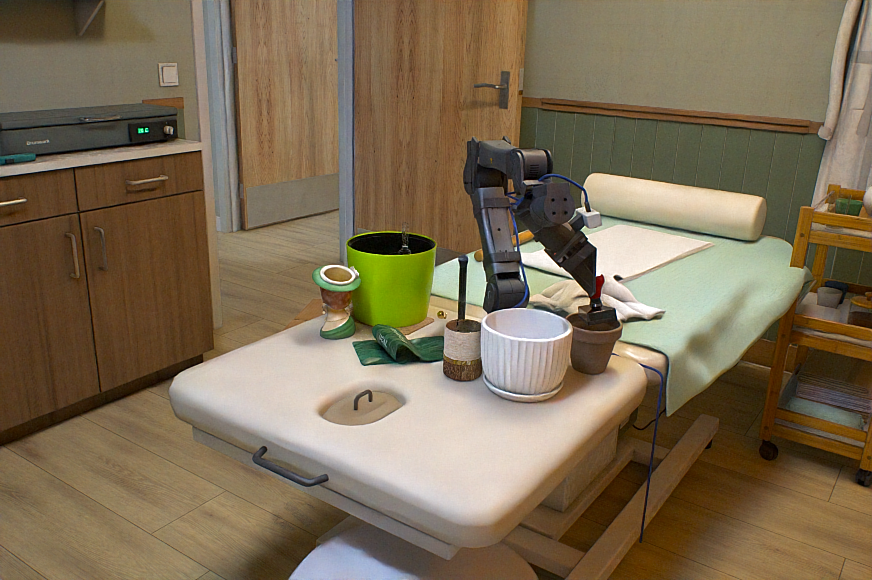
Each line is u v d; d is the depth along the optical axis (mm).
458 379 1463
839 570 1938
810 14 2719
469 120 3372
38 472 2244
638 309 1802
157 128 2578
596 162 3305
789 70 2800
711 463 2401
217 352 3086
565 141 3362
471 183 1641
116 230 2469
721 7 2878
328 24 5003
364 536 1341
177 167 2608
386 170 3734
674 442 2517
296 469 1273
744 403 2798
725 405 2779
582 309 1482
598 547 1860
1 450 2350
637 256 2275
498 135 3299
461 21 3278
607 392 1445
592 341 1462
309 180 5175
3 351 2249
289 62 4828
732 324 1944
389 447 1231
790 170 2876
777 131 2870
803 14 2731
